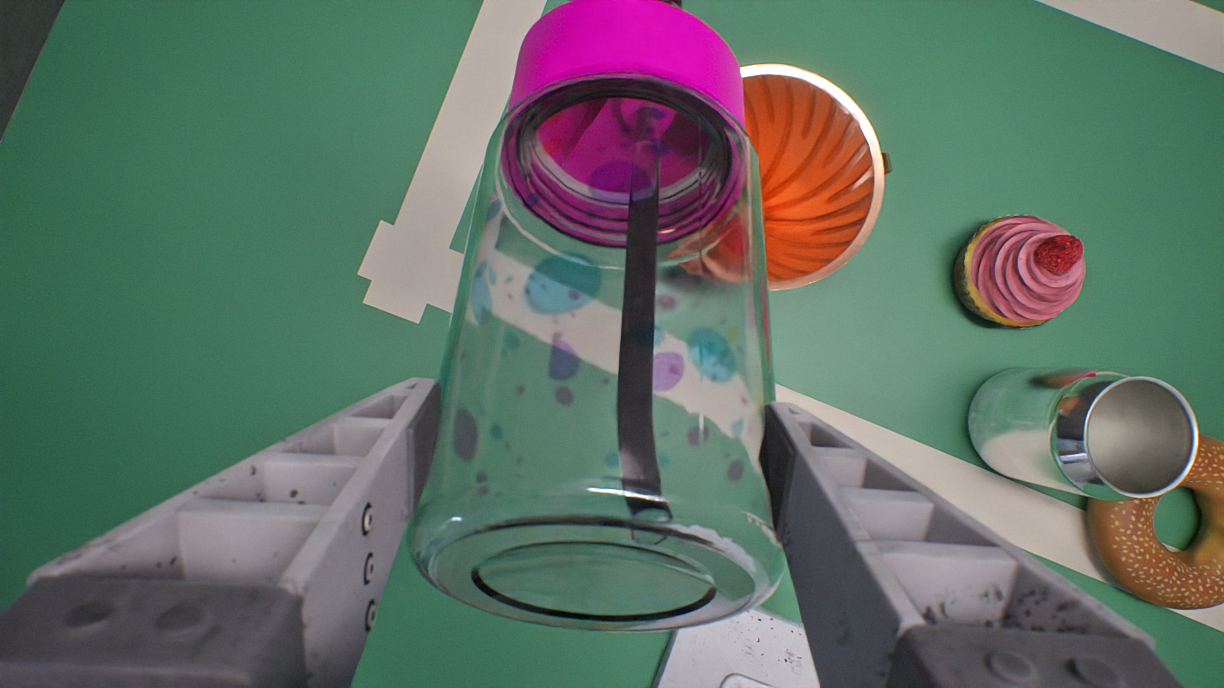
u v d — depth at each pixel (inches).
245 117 19.57
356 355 19.37
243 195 19.47
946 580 4.09
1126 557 18.52
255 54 19.66
